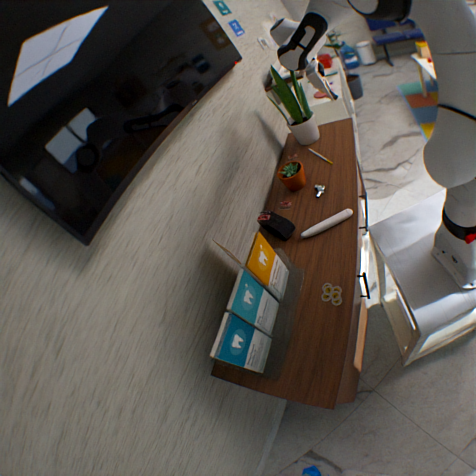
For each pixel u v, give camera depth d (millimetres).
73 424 327
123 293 483
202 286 682
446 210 434
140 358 494
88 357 395
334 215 735
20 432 229
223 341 459
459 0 114
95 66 370
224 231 780
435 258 518
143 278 529
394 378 856
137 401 463
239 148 887
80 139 362
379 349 986
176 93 557
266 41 1158
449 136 275
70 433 314
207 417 636
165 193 598
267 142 1082
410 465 534
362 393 900
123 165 438
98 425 370
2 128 241
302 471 775
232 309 503
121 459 383
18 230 315
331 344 528
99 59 375
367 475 584
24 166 281
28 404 267
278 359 577
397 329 879
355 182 791
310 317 604
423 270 528
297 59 535
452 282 457
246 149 926
